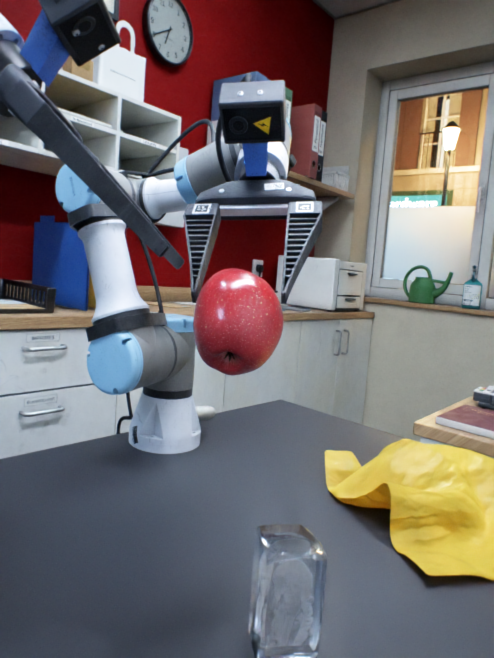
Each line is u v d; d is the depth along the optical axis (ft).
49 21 1.282
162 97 6.841
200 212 1.706
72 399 4.675
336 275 8.293
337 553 1.908
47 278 5.333
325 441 3.200
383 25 9.137
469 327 8.267
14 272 5.564
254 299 1.302
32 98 1.120
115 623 1.435
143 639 1.384
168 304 6.667
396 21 8.977
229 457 2.778
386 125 9.837
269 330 1.325
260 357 1.333
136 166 6.242
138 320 2.427
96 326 2.378
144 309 2.483
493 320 8.027
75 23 1.312
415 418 8.890
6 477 2.285
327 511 2.244
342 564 1.838
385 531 2.112
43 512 2.009
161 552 1.808
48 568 1.656
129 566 1.708
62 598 1.518
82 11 1.290
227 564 1.772
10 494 2.130
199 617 1.491
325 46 9.662
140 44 6.477
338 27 9.737
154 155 5.954
